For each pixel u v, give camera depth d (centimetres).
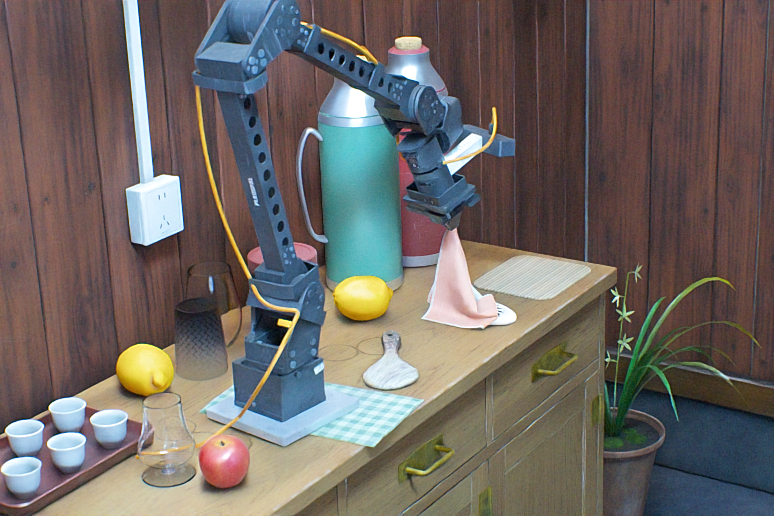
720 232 349.4
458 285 243.2
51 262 220.6
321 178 255.2
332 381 225.7
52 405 210.9
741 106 337.1
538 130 340.2
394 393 221.0
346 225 253.0
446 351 234.5
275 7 192.8
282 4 194.0
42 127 214.8
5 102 208.3
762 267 346.1
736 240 347.8
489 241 329.4
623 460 322.7
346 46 273.2
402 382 222.6
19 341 217.8
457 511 234.4
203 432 211.2
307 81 265.1
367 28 277.7
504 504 247.5
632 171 357.2
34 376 221.4
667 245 357.9
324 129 249.8
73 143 220.4
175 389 225.1
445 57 302.0
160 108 234.8
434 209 236.8
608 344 375.7
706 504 359.4
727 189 345.2
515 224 338.4
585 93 356.8
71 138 219.9
